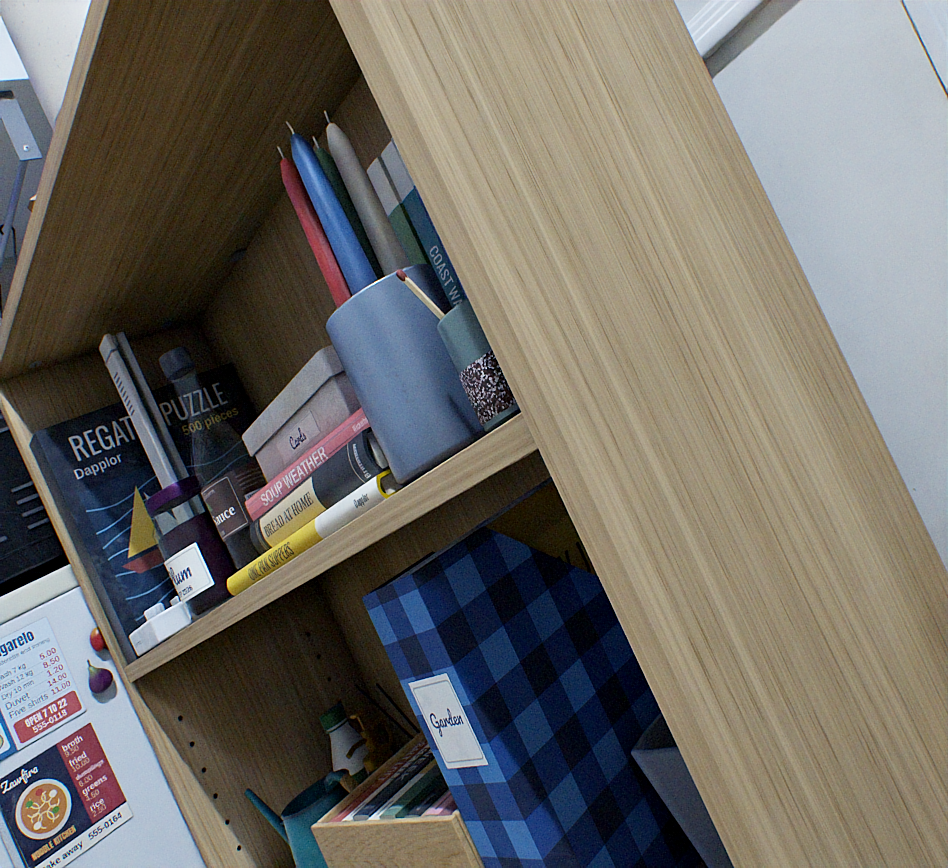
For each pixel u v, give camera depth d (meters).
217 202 0.874
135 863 1.003
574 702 0.572
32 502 1.087
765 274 0.536
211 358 1.167
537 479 0.797
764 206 0.564
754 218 0.550
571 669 0.580
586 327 0.409
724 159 0.550
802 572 0.459
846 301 0.598
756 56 0.589
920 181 0.542
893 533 0.535
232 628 1.070
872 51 0.538
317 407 0.628
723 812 0.378
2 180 1.406
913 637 0.510
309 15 0.666
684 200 0.503
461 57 0.414
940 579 0.555
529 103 0.437
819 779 0.413
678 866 0.584
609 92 0.488
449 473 0.444
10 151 1.349
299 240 0.947
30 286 0.821
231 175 0.837
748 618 0.417
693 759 0.381
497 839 0.552
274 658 1.092
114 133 0.668
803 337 0.541
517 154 0.418
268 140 0.814
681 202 0.500
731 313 0.496
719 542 0.422
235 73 0.683
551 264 0.408
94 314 0.963
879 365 0.595
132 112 0.656
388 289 0.481
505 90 0.428
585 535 0.385
